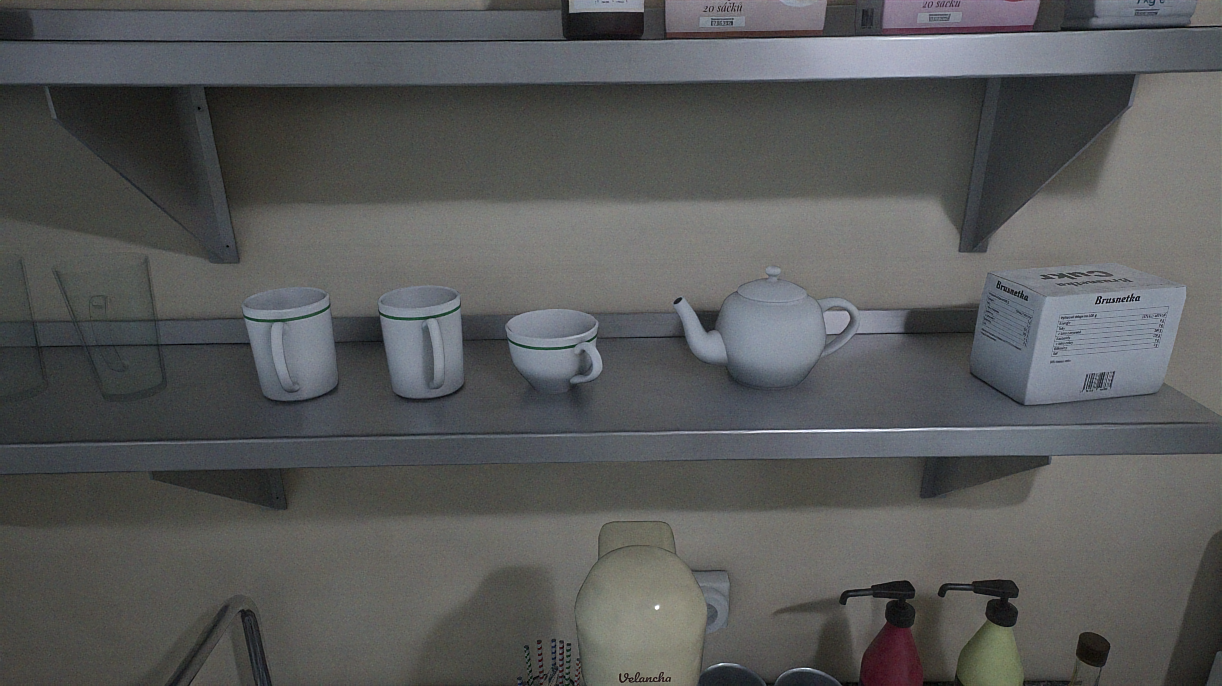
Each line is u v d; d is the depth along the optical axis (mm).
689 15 671
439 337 723
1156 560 1066
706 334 780
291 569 1051
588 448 709
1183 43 591
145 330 918
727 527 1038
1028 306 727
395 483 1005
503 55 586
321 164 857
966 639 1112
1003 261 910
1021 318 737
